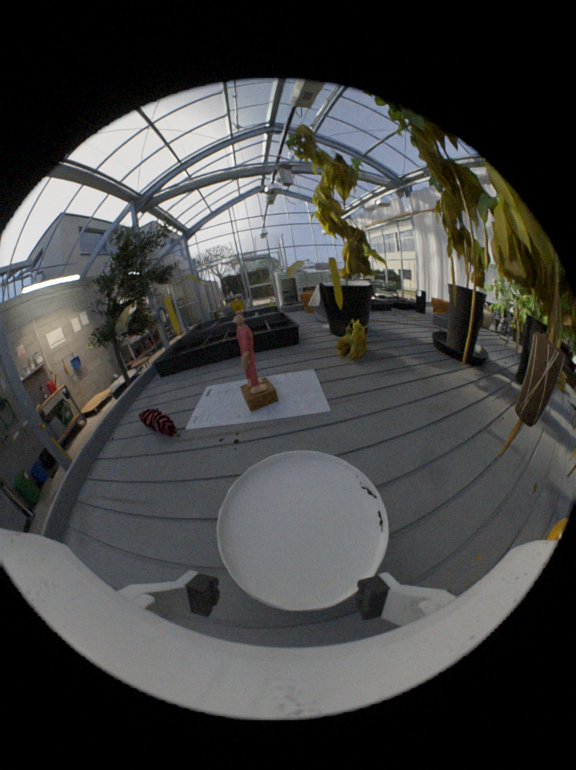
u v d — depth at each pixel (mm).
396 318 809
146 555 144
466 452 174
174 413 409
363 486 134
